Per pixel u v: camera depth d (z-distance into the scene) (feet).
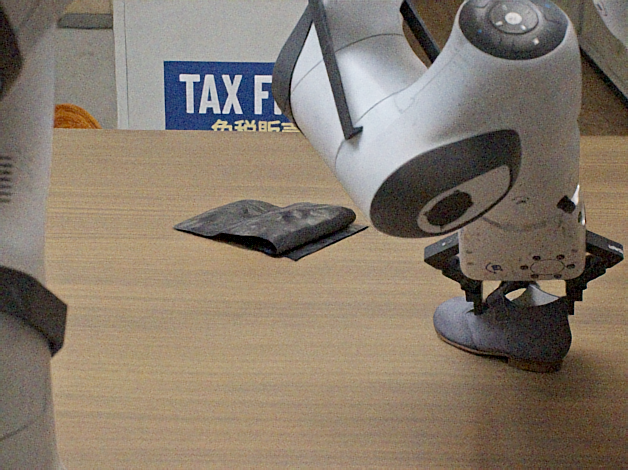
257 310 3.898
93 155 5.469
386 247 4.429
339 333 3.742
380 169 2.635
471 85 2.596
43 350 2.024
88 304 3.931
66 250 4.375
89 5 10.619
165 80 6.494
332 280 4.135
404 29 20.576
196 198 4.925
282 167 5.325
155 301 3.958
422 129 2.616
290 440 3.136
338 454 3.074
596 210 4.828
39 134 2.009
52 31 2.029
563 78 2.635
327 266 4.253
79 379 3.443
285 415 3.259
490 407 3.310
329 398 3.350
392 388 3.408
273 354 3.602
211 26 6.393
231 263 4.272
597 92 16.551
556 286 4.102
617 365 3.553
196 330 3.753
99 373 3.479
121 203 4.860
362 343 3.677
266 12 6.360
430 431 3.185
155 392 3.374
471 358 3.588
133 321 3.811
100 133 5.806
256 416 3.252
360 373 3.492
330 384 3.427
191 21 6.388
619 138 5.799
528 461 3.050
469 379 3.463
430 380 3.455
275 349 3.634
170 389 3.391
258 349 3.633
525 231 3.075
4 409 1.951
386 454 3.075
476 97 2.601
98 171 5.249
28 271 1.944
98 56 10.767
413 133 2.619
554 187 2.913
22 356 1.960
